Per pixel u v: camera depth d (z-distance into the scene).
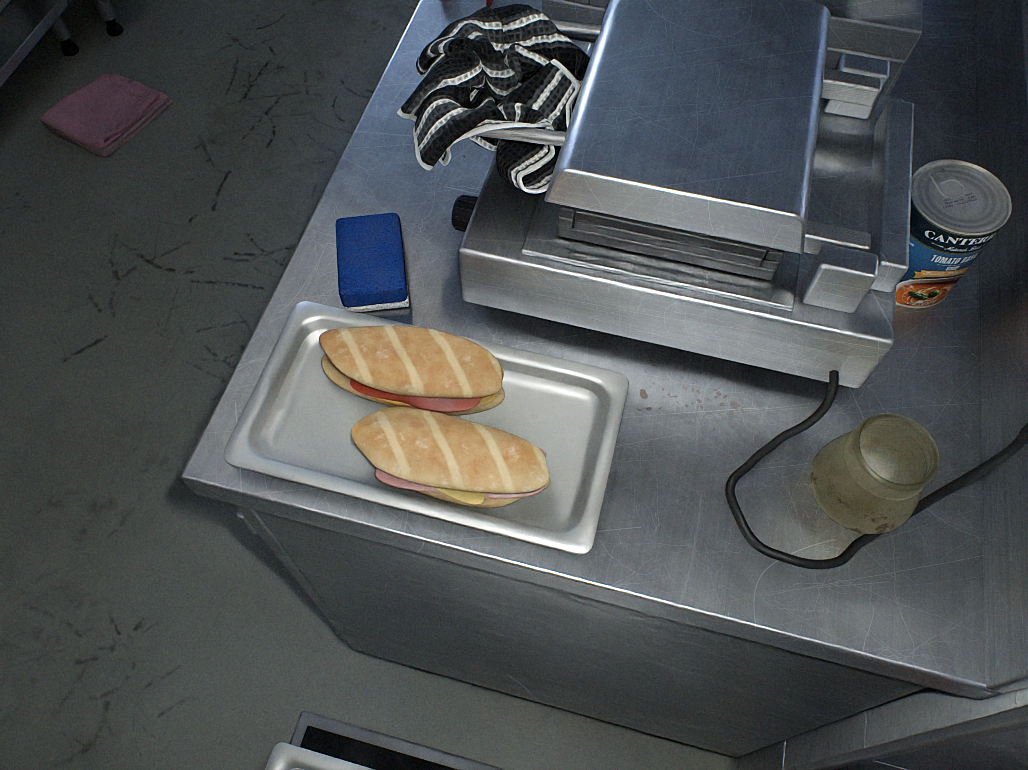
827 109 0.790
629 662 0.911
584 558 0.677
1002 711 0.635
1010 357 0.713
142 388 1.778
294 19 2.382
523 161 0.722
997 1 0.950
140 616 1.539
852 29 0.856
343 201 0.864
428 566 0.784
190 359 1.815
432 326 0.788
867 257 0.642
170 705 1.462
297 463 0.713
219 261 1.949
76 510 1.641
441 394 0.700
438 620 0.984
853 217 0.731
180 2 2.416
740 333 0.706
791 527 0.691
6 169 2.088
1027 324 0.696
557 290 0.722
